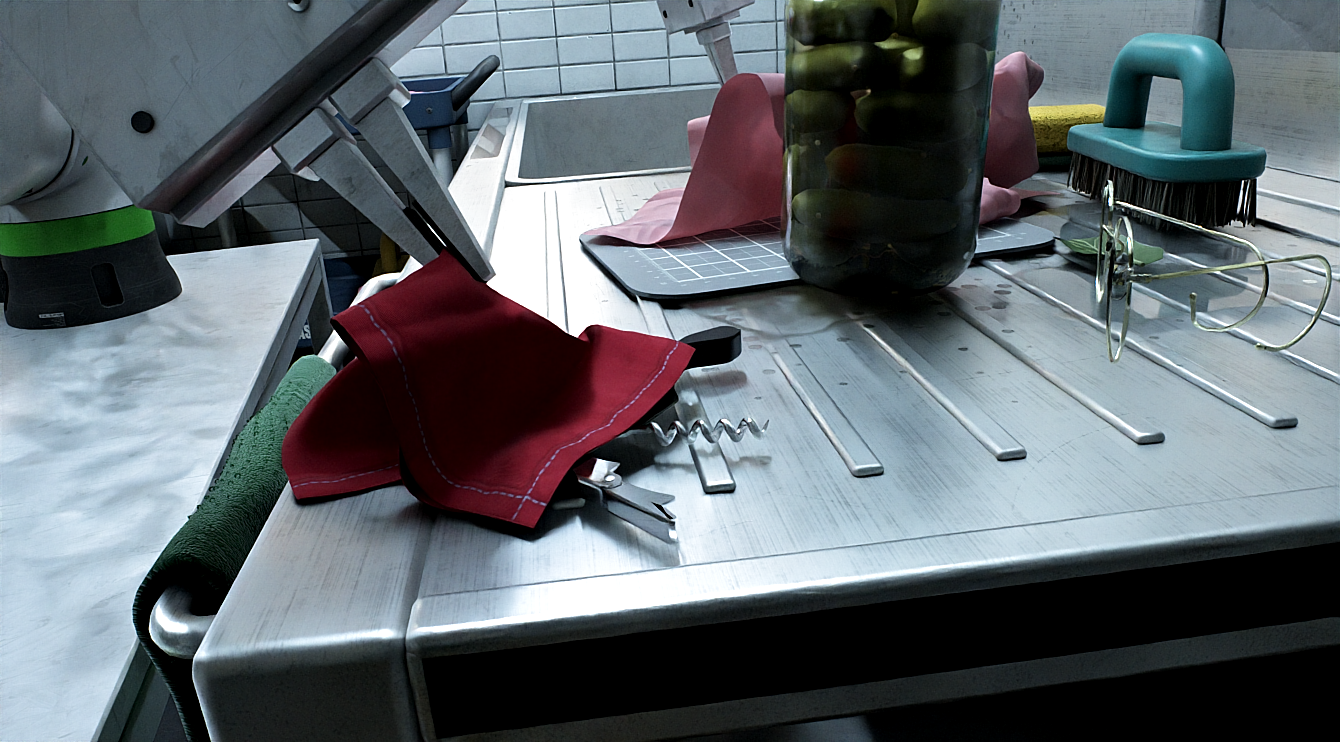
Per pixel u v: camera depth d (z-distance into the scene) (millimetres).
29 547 471
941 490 274
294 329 892
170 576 343
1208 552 235
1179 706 491
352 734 224
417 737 229
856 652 233
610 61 1723
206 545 327
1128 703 495
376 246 1787
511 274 540
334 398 301
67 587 433
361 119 286
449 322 274
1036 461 287
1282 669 545
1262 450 284
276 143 284
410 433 272
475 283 284
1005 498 268
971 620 234
